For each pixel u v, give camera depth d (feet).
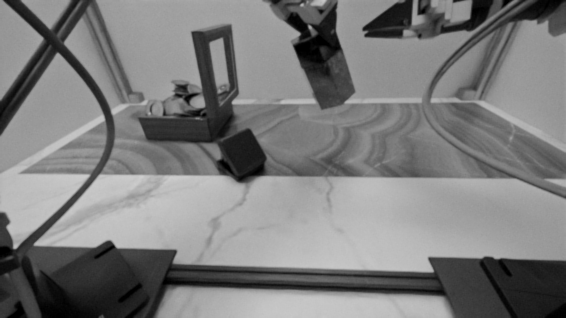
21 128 1.888
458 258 0.993
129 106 2.874
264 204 1.411
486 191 1.453
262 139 2.081
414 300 0.939
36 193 1.554
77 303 0.852
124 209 1.408
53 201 1.484
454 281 0.913
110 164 1.813
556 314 0.731
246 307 0.934
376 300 0.943
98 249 1.042
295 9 1.056
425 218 1.288
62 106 2.220
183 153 1.919
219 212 1.367
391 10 0.981
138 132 2.266
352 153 1.850
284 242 1.183
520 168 1.630
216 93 1.843
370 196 1.444
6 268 0.567
